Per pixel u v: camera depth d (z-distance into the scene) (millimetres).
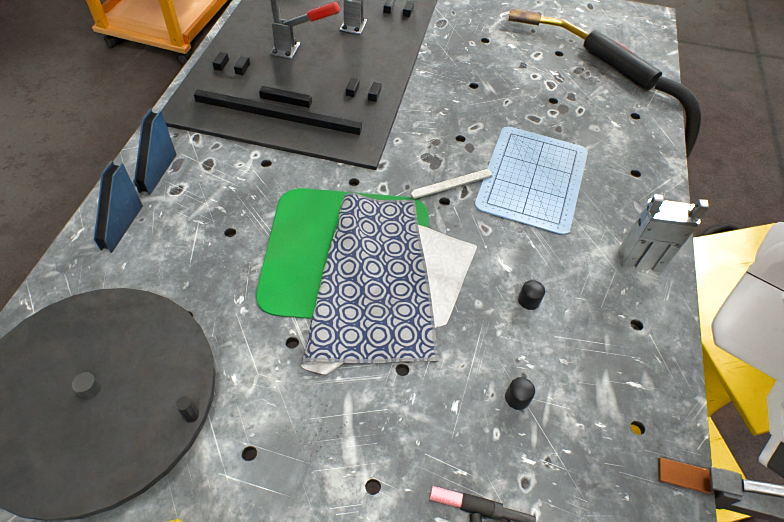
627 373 661
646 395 647
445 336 679
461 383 645
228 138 851
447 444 605
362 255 723
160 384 586
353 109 892
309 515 559
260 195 793
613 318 703
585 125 905
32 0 2494
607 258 756
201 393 583
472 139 876
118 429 558
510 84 957
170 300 643
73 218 756
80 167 1949
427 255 738
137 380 588
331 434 606
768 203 1990
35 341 608
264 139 845
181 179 804
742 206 1977
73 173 1933
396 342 663
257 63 947
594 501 579
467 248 754
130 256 725
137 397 578
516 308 705
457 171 836
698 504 582
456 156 853
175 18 2147
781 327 317
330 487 575
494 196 807
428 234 761
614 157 867
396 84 931
